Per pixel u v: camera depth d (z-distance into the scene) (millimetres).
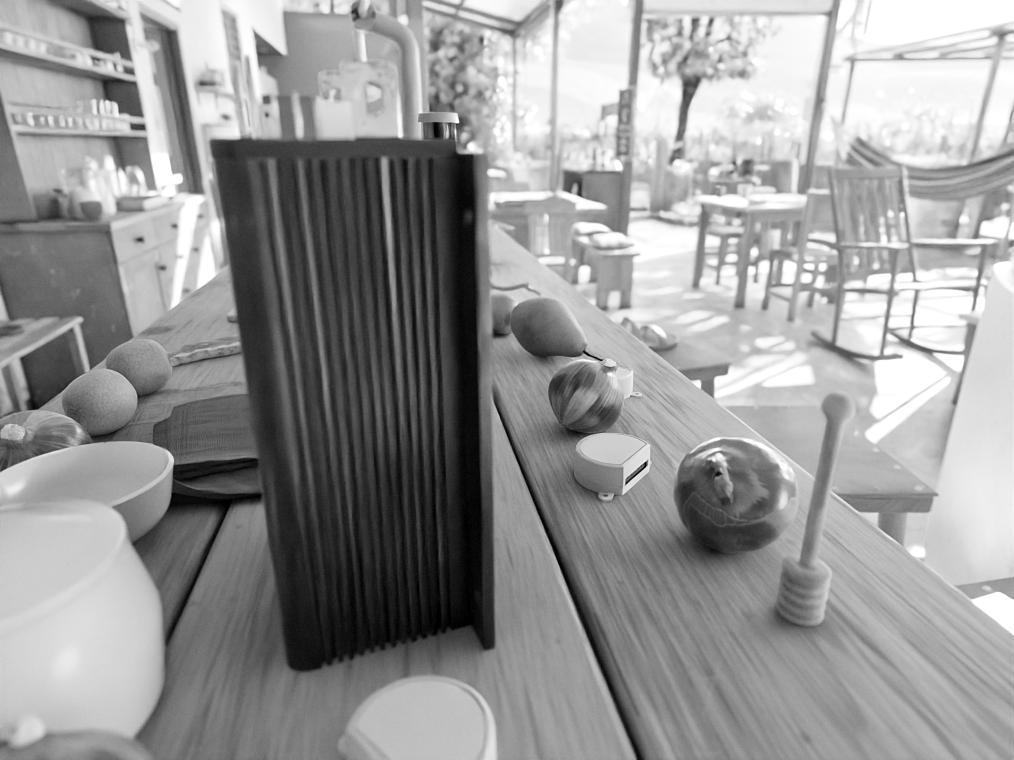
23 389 2976
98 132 3433
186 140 5873
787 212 4838
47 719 211
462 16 12756
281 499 251
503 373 633
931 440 2828
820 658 286
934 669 281
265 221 220
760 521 331
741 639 296
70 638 215
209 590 330
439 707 236
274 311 227
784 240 5714
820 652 289
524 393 583
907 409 3148
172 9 5478
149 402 564
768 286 4916
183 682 275
